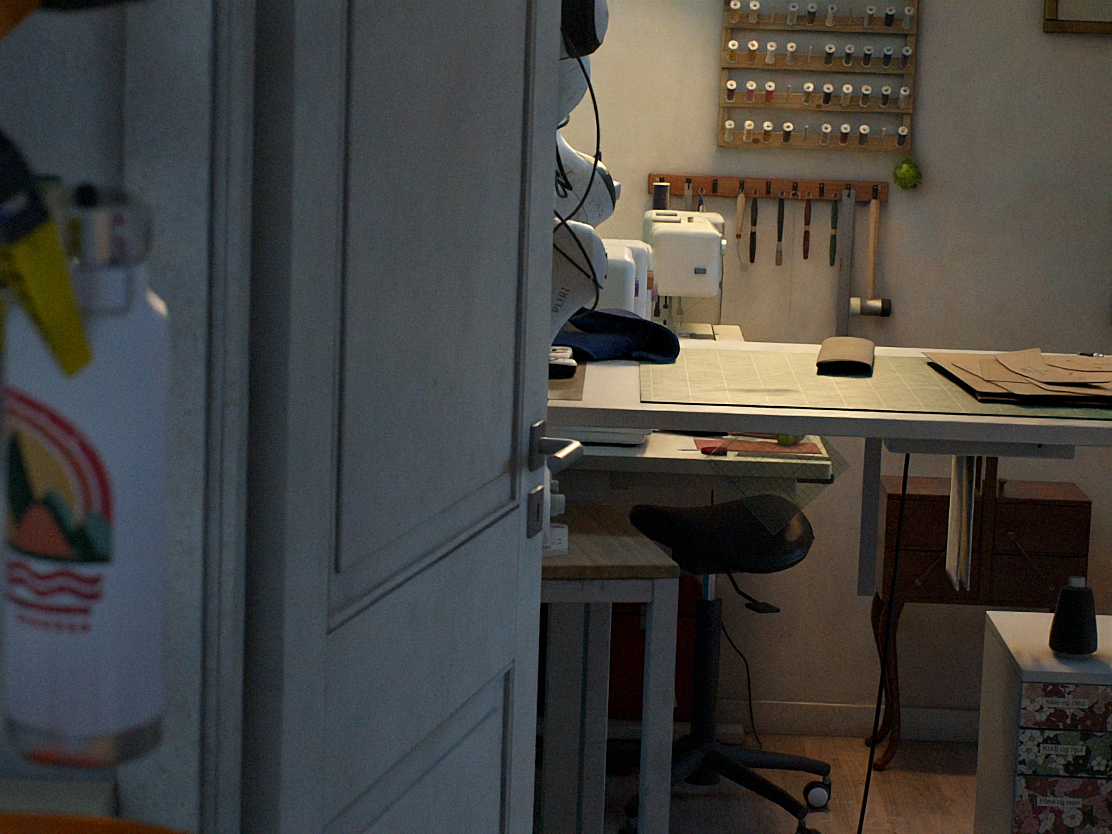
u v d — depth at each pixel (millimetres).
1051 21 5692
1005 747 3928
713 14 5737
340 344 2381
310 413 2285
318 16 2236
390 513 2547
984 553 5590
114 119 2105
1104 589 5889
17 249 1162
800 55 5717
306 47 2212
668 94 5763
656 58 5753
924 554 5602
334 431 2383
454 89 2666
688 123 5771
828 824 5280
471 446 2821
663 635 3234
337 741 2422
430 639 2704
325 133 2274
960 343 5821
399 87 2484
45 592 1254
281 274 2217
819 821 5298
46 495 1242
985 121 5754
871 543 4256
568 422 3483
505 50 2849
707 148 5777
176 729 2158
